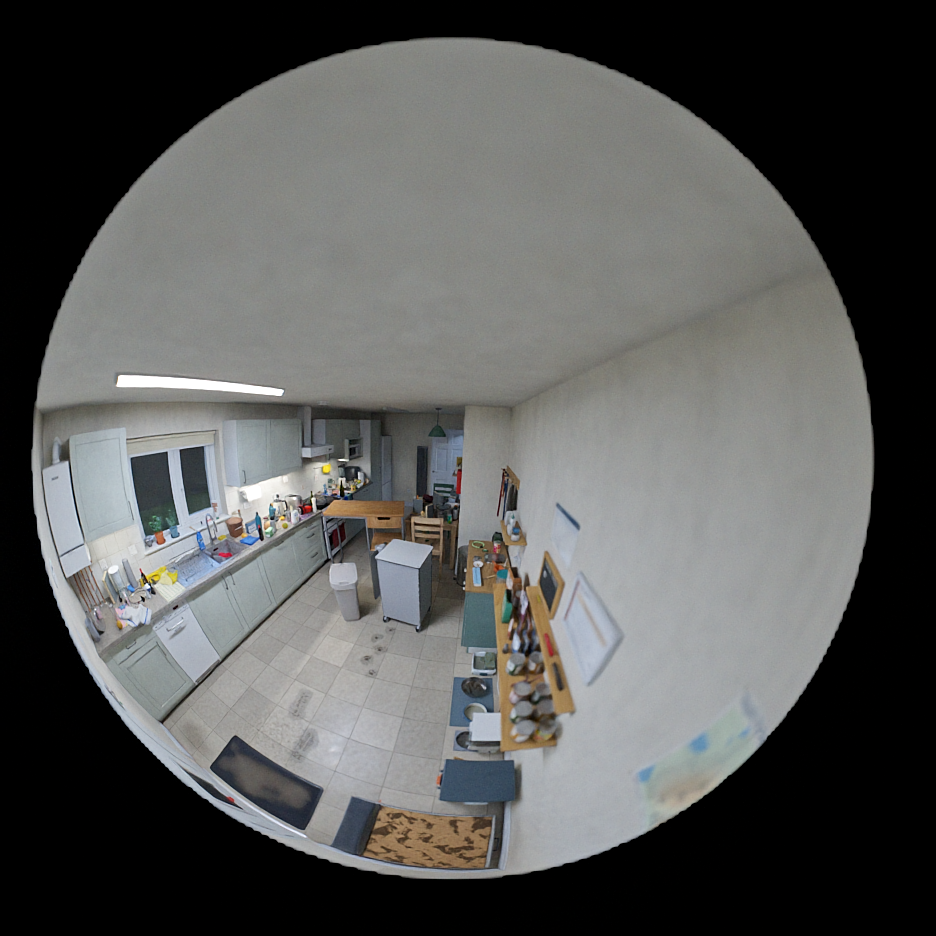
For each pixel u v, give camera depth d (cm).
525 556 160.3
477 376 112.5
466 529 310.8
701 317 21.9
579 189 10.4
